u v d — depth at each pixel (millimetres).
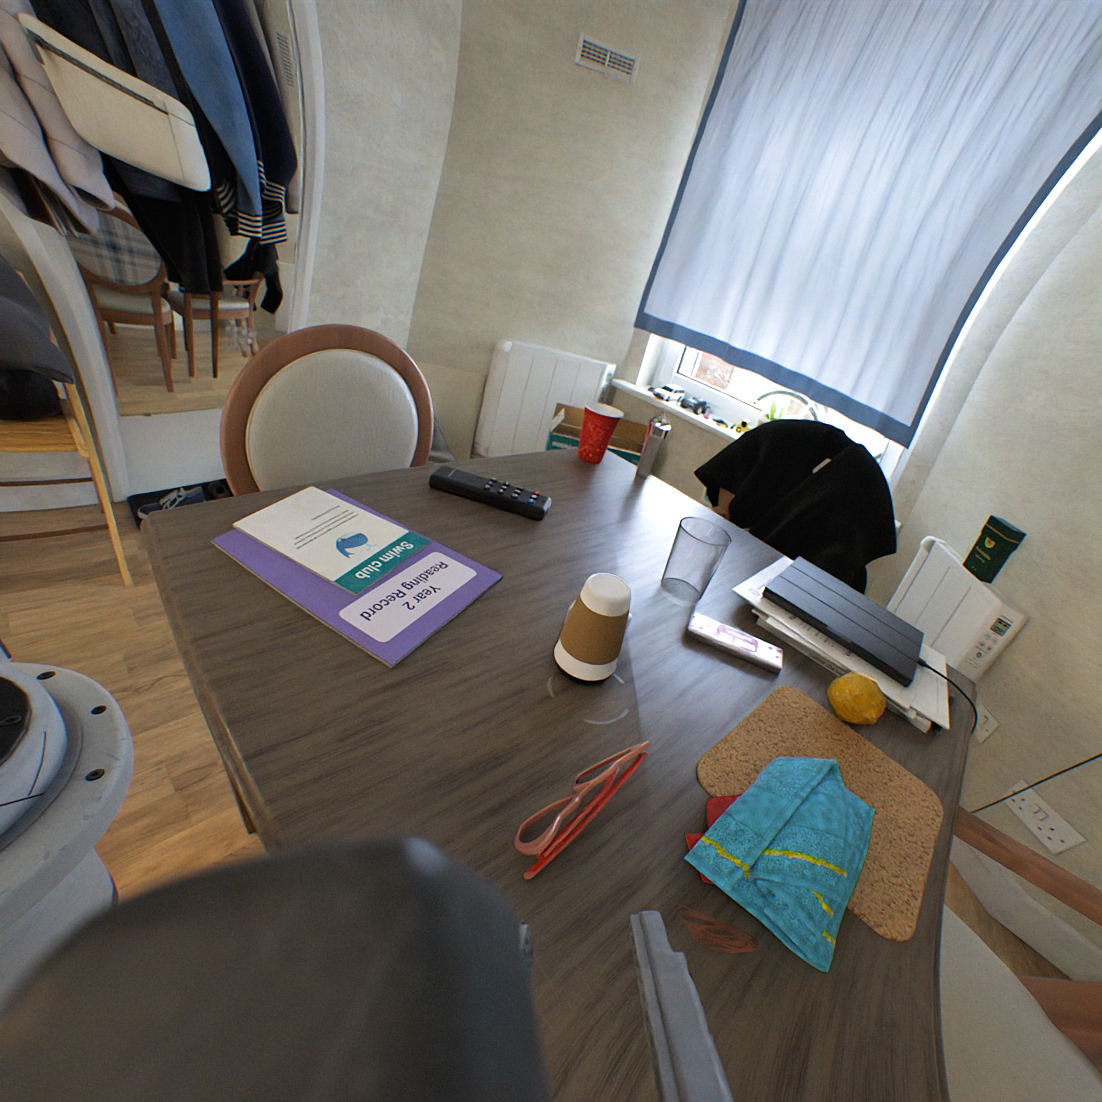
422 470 865
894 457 1916
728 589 789
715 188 1888
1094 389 1200
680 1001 114
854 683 555
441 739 438
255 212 1345
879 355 1668
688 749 499
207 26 1200
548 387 2478
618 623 503
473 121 1900
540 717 490
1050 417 1284
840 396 1829
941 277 1478
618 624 504
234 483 782
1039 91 1279
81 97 1102
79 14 1140
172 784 967
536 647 573
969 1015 555
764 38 1634
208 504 624
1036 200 1301
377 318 2223
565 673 535
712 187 1887
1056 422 1266
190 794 963
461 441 2640
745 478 1294
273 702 413
